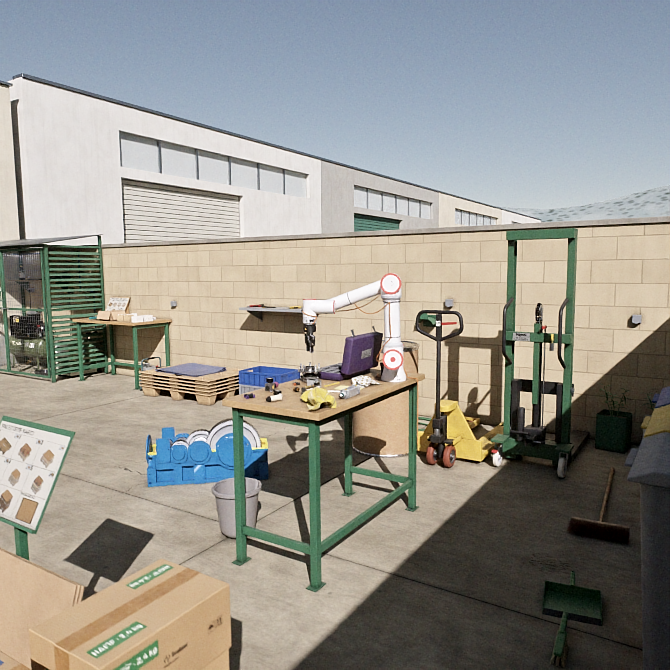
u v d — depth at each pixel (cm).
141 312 840.0
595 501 385.9
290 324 697.5
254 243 715.0
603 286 509.3
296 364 698.6
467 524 352.9
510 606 266.8
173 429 447.1
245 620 257.9
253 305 704.5
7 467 202.9
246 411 297.0
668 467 178.2
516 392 459.5
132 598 132.2
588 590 272.5
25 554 202.1
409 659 231.2
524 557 311.9
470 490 407.0
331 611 264.2
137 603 130.1
